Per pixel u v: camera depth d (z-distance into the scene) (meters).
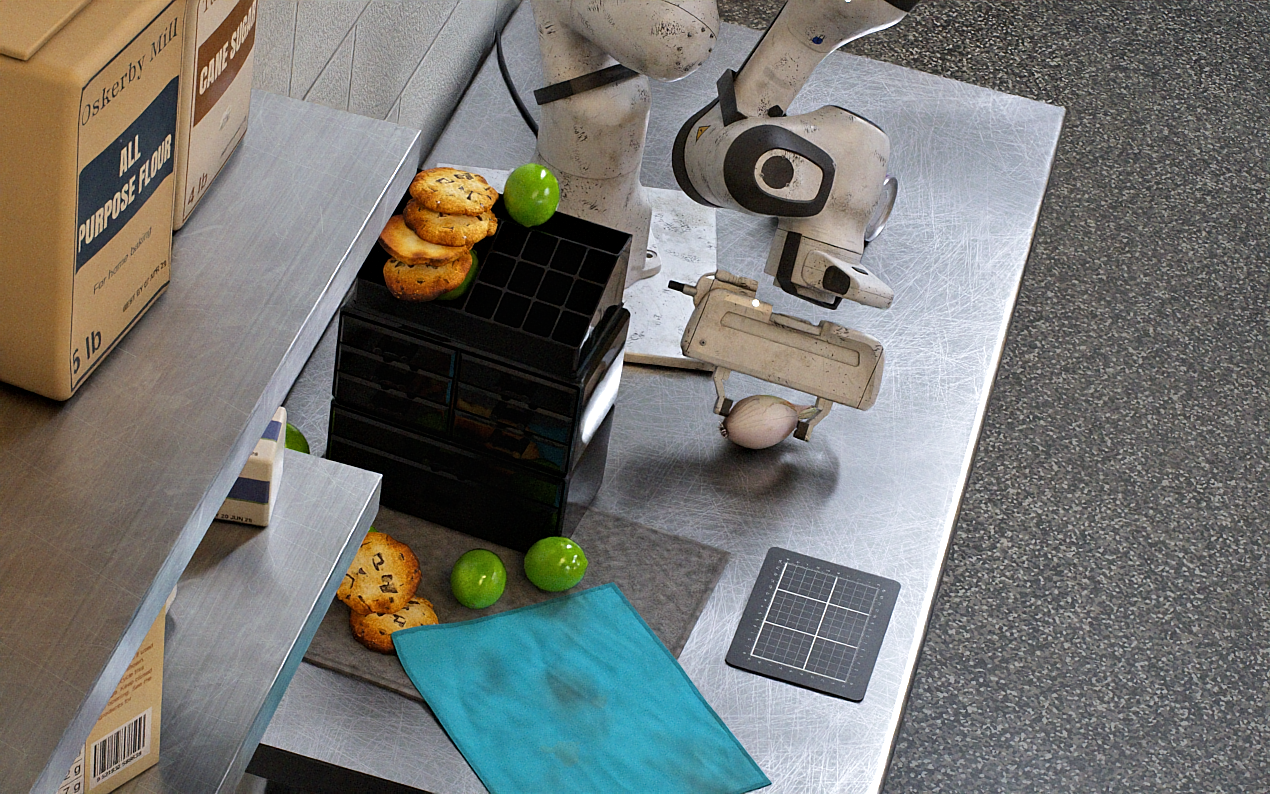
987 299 3.350
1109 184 5.244
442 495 2.890
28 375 1.768
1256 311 5.002
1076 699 4.194
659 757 2.719
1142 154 5.337
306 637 2.121
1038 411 4.702
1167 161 5.331
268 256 1.922
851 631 2.886
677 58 2.996
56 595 1.651
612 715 2.748
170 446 1.763
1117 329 4.905
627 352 3.161
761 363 3.047
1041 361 4.806
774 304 3.287
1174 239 5.137
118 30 1.682
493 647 2.797
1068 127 5.372
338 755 2.667
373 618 2.785
